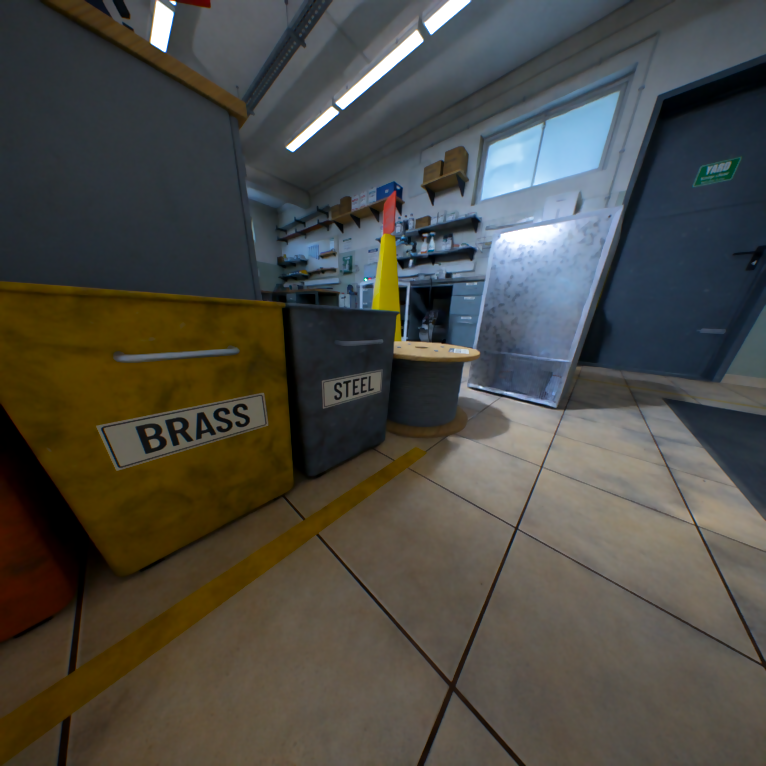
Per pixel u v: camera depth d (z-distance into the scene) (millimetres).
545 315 1092
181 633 304
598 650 307
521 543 450
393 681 272
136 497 332
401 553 420
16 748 221
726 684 282
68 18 383
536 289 1094
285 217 5627
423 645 304
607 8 1830
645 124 1916
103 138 436
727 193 1858
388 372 679
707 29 1652
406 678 275
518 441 837
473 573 393
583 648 308
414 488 582
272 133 3279
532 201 2503
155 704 249
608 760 229
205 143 534
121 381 288
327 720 244
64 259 439
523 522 498
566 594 369
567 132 2293
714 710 262
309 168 4034
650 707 262
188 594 346
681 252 2068
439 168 2829
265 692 260
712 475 692
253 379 404
